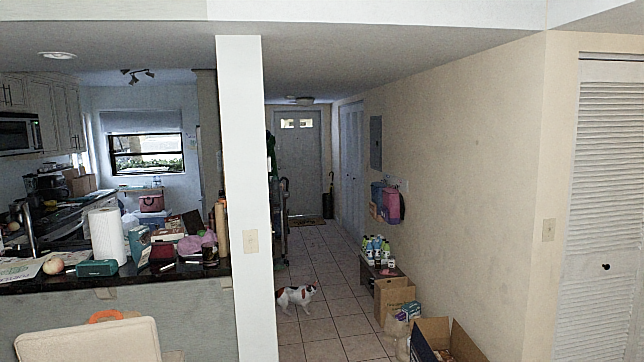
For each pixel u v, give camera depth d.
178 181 5.799
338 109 5.442
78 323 1.829
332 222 5.953
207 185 4.398
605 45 1.478
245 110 1.453
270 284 1.591
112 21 1.155
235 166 1.481
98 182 5.491
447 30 1.411
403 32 1.431
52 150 3.800
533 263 1.584
